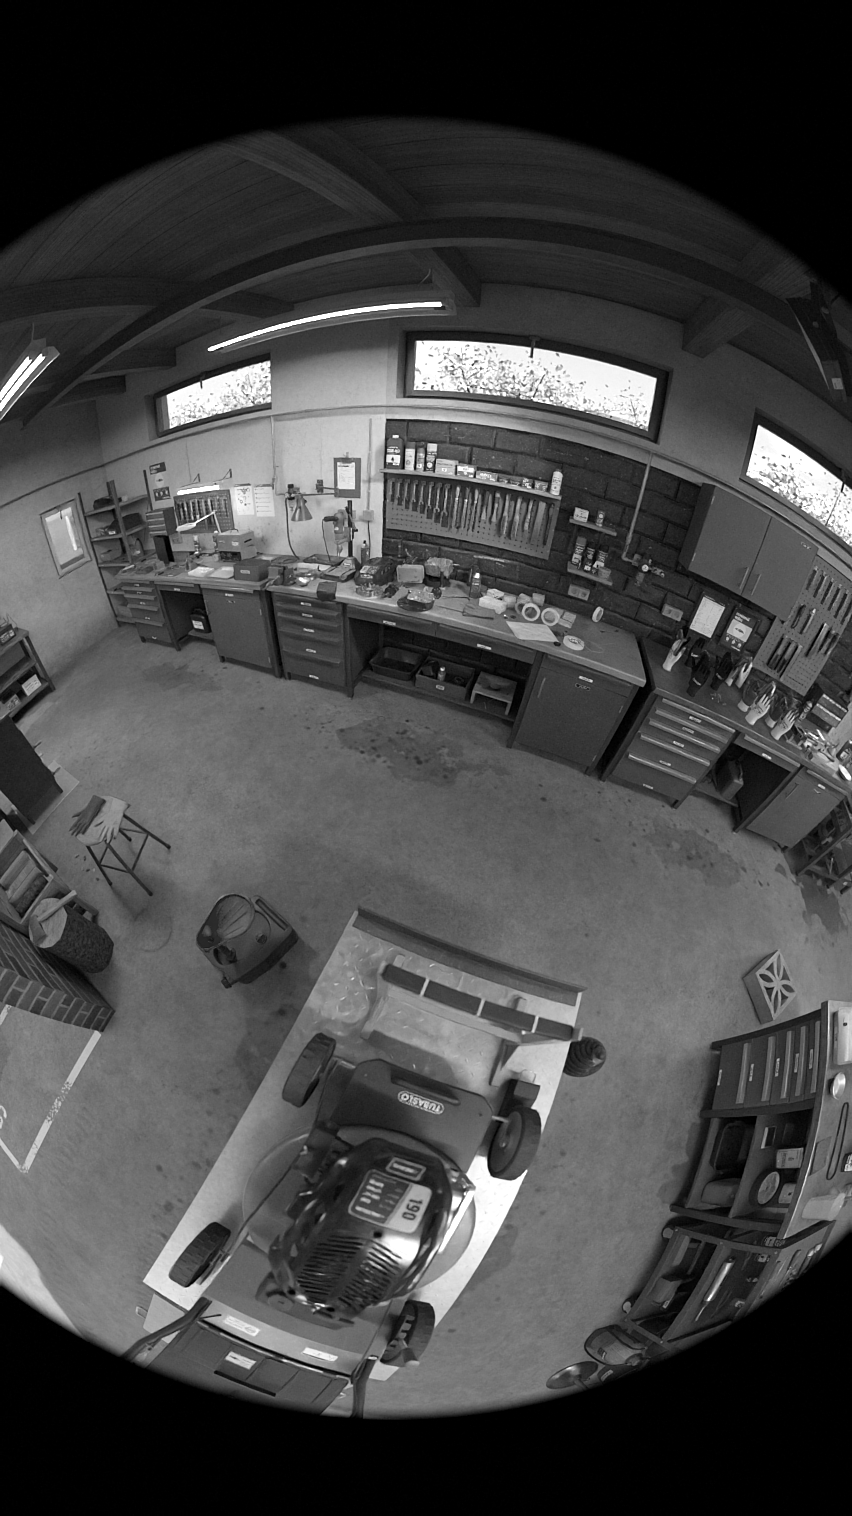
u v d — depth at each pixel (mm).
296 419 2018
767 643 1728
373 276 953
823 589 1250
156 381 1860
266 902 1678
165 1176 814
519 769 2550
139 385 1893
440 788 2412
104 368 1219
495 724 2855
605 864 2054
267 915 1633
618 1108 1119
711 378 844
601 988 1557
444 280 811
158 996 1433
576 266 544
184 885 1860
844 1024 522
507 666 2924
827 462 737
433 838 2161
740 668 1793
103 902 1715
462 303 1070
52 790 2204
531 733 2460
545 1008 898
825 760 1453
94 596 3474
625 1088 1184
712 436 1115
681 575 1836
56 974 1129
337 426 1996
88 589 3350
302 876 1962
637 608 2145
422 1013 898
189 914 1752
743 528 1252
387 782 2428
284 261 536
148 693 3006
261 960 1486
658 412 1232
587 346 1116
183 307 688
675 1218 569
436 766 2536
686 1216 551
